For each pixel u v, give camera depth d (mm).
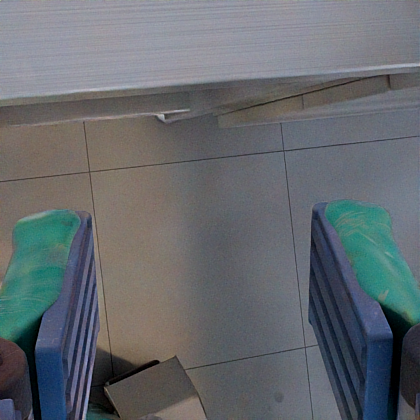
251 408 1463
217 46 528
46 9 496
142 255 1405
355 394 144
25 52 493
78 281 153
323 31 549
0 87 488
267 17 538
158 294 1413
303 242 1492
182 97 1257
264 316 1470
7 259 1340
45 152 1357
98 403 1383
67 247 158
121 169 1394
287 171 1483
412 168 1557
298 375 1489
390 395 146
